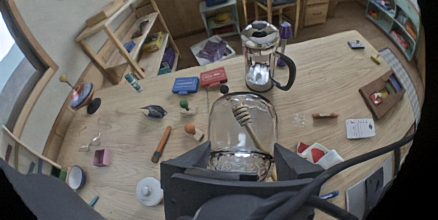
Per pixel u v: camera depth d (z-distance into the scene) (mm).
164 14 2137
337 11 1768
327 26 1601
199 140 377
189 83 539
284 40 427
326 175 53
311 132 306
